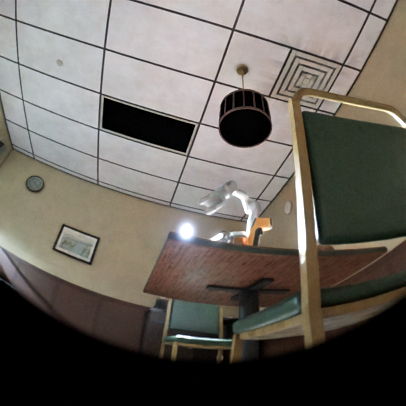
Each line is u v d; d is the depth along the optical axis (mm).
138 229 3482
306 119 601
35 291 1973
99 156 3568
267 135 2006
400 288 276
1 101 3290
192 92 2936
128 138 3337
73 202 3475
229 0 2457
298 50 2633
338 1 2382
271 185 3597
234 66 2761
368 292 295
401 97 1971
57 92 3093
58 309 1899
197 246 720
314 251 350
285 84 2815
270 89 2858
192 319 1299
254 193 3703
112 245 3113
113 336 1852
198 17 2549
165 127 3210
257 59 2709
